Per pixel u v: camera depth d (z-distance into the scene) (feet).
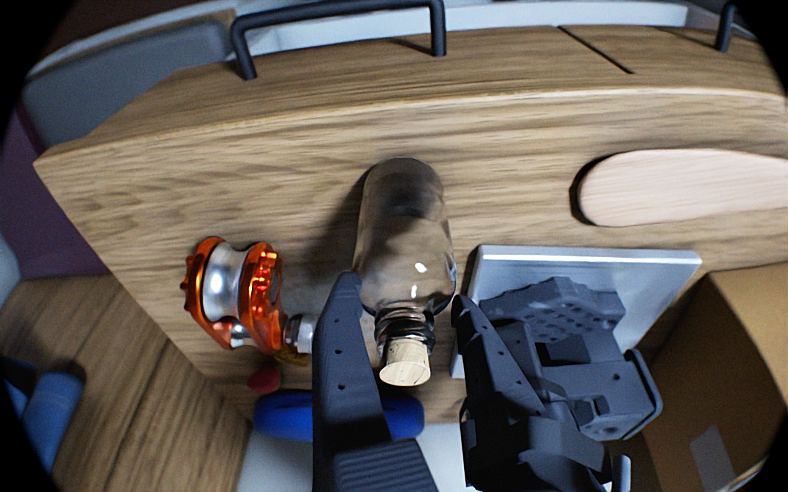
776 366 0.552
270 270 0.594
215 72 0.868
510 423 0.304
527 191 0.598
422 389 1.091
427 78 0.641
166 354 1.589
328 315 0.333
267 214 0.631
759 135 0.509
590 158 0.554
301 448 1.304
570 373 0.663
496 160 0.559
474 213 0.630
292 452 1.296
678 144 0.531
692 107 0.488
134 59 1.345
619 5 1.550
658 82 0.489
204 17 1.378
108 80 1.395
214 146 0.539
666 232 0.658
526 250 0.667
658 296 0.734
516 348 0.603
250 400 1.157
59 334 1.729
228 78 0.803
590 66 0.629
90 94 1.429
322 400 0.275
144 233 0.659
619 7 1.556
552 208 0.622
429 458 1.241
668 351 0.905
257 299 0.593
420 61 0.724
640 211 0.583
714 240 0.672
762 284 0.681
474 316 0.392
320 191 0.598
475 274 0.697
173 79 0.887
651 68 0.610
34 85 1.362
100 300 1.891
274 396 1.037
